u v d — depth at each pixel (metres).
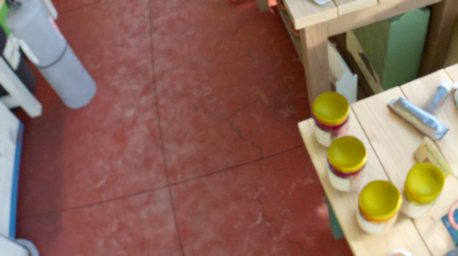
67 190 1.351
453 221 0.649
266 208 1.385
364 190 0.596
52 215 1.251
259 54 1.981
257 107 1.743
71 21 2.153
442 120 0.822
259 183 1.465
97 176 1.423
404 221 0.657
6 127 1.379
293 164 1.534
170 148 1.564
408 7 1.112
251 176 1.488
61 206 1.290
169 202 1.375
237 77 1.870
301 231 1.318
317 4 0.955
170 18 2.176
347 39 1.654
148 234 1.261
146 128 1.631
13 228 1.133
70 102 1.646
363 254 0.611
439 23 1.232
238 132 1.643
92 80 1.775
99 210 1.307
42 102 1.687
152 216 1.320
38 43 1.387
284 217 1.360
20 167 1.393
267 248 1.262
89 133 1.582
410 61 1.328
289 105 1.754
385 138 0.794
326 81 1.169
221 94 1.793
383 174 0.732
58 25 2.124
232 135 1.630
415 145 0.779
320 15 0.940
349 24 1.055
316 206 1.397
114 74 1.858
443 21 1.220
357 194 0.701
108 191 1.378
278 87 1.829
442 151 0.765
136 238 1.241
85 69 1.873
